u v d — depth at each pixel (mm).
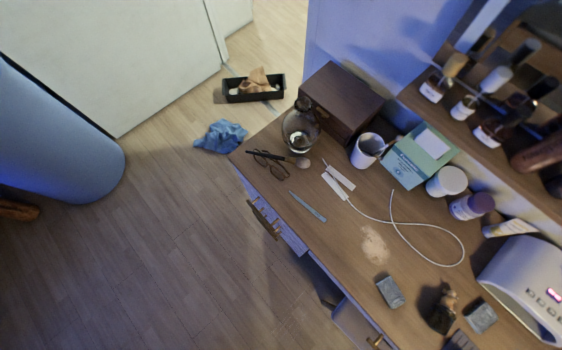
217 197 1516
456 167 657
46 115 1078
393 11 571
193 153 1621
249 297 1324
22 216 1418
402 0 540
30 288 1357
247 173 752
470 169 692
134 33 1272
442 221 694
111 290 1347
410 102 547
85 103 1354
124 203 1513
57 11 1017
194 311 1306
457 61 450
